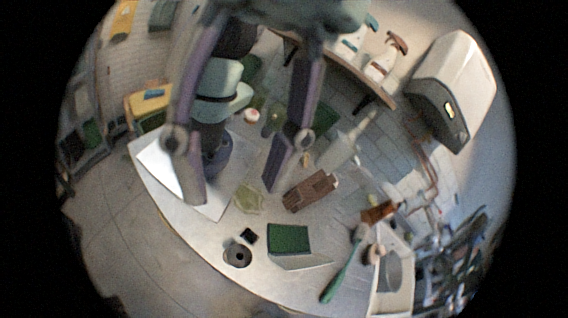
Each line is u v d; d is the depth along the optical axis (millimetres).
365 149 596
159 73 944
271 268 235
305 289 223
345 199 523
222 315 439
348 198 548
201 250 193
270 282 210
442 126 230
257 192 356
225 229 250
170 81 1014
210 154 271
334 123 609
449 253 354
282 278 227
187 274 555
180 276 510
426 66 229
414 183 527
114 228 330
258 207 327
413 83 311
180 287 447
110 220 329
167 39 685
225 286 640
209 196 266
